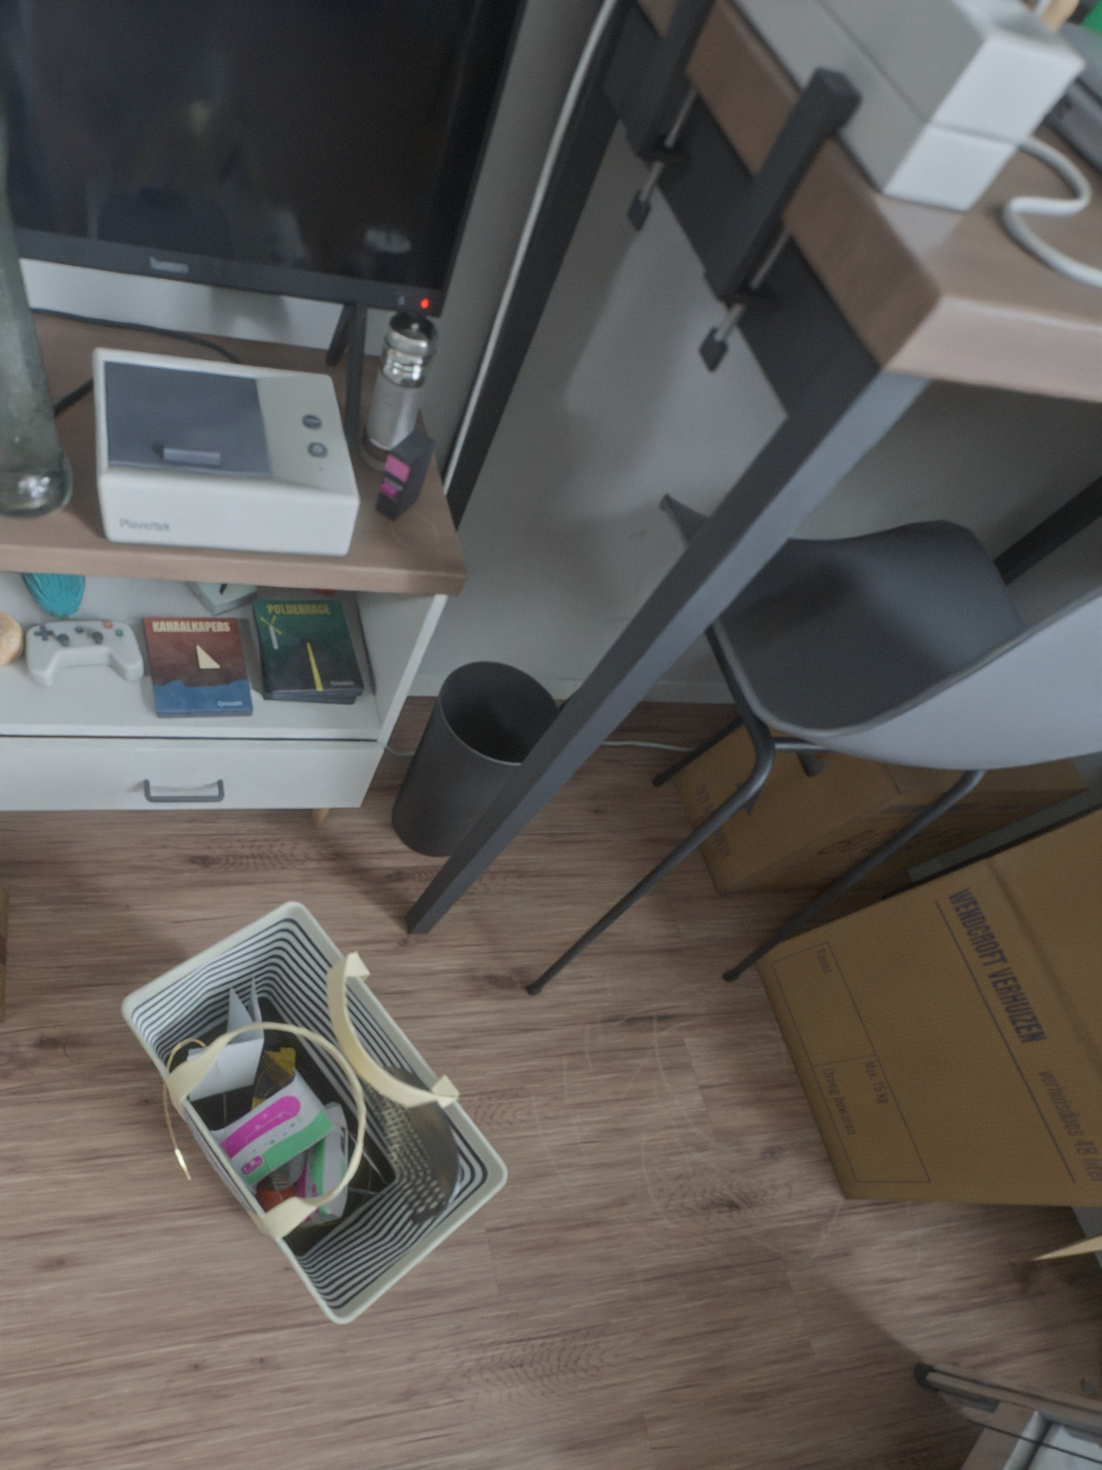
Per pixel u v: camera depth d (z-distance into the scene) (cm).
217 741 73.4
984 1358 88.2
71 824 94.1
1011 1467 70.0
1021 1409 73.8
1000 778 83.9
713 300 64.0
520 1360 78.9
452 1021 93.0
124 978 87.5
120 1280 75.1
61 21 37.8
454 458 61.3
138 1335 73.5
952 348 26.5
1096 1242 70.0
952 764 53.7
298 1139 70.0
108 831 94.7
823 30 28.8
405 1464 73.3
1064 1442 70.7
